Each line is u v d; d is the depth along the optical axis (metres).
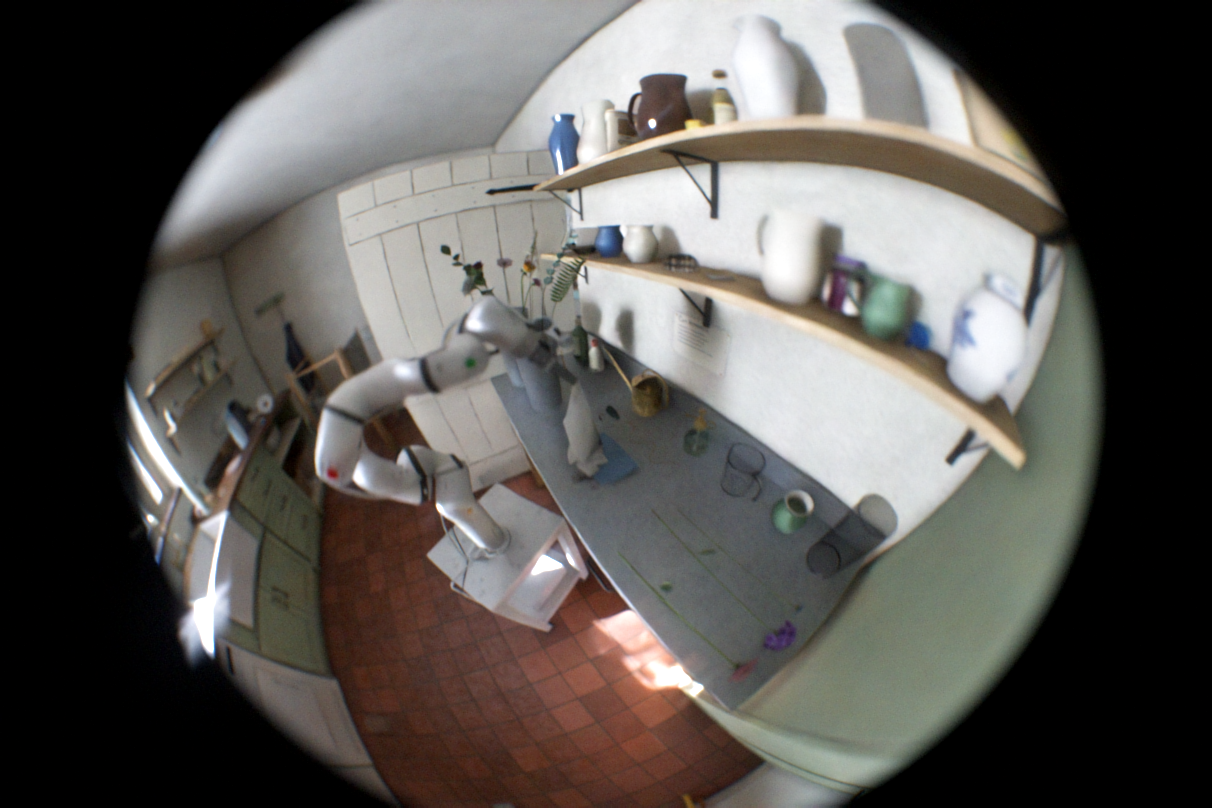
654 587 0.522
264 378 1.256
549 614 0.934
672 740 0.482
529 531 0.790
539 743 0.460
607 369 1.302
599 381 1.220
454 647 0.848
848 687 0.128
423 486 0.515
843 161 0.253
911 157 0.118
